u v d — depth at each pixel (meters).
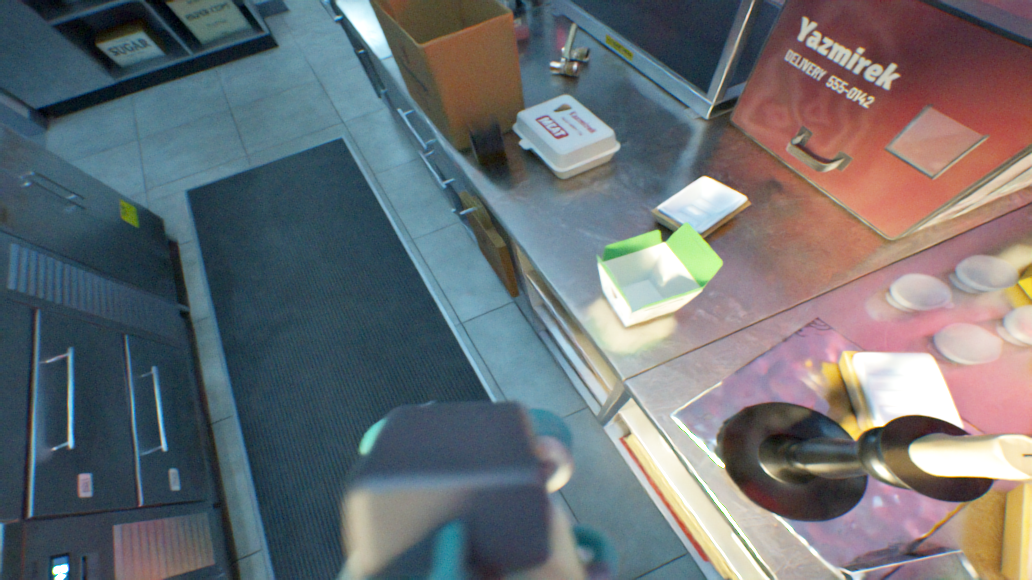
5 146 1.349
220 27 2.646
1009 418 0.515
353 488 0.063
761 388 0.563
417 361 1.589
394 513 0.063
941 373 0.549
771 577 0.474
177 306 1.678
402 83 0.987
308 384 1.591
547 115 0.769
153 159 2.364
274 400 1.576
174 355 1.508
